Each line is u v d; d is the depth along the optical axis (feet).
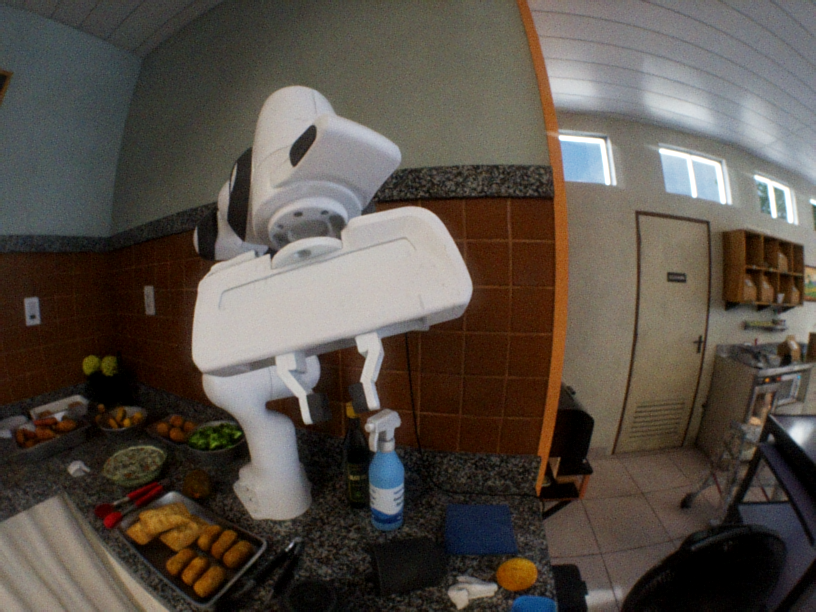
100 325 3.491
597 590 2.780
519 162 2.022
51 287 2.585
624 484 5.248
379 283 0.616
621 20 2.523
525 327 2.127
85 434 2.159
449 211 2.190
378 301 0.603
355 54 2.246
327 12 2.258
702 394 5.638
